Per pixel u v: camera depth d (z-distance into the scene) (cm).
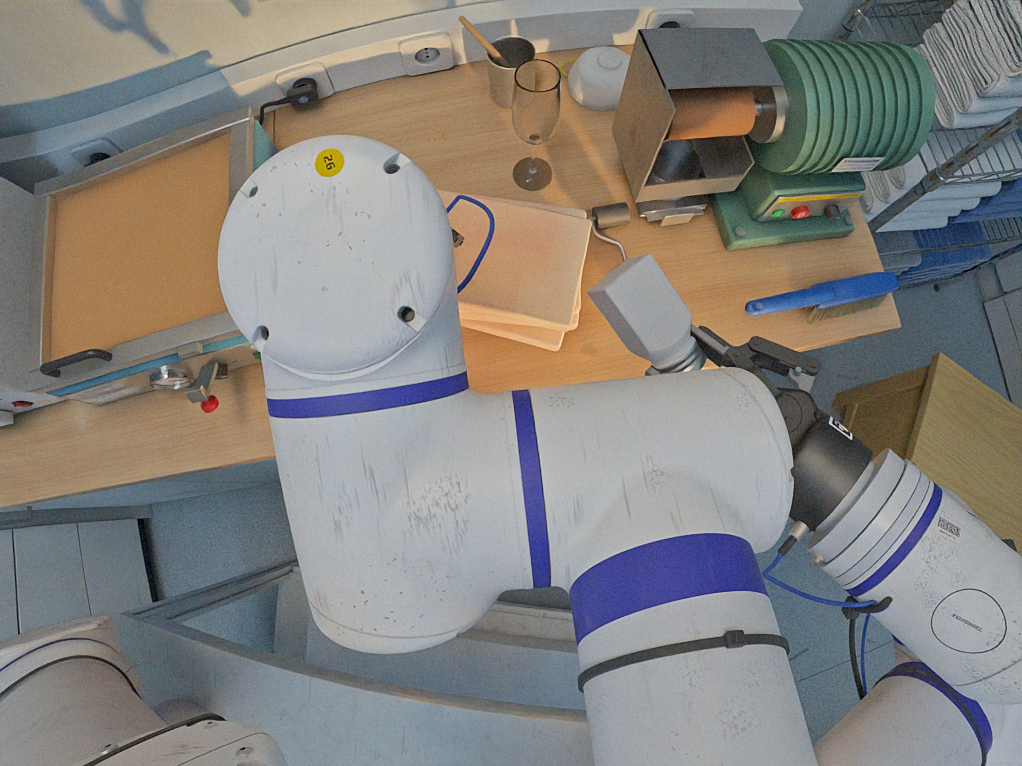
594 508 22.1
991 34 60.7
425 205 19.8
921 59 48.3
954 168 66.7
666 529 20.3
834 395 162.1
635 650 17.9
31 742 24.6
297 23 65.3
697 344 40.4
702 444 22.5
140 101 67.7
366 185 19.3
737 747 14.4
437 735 68.5
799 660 148.9
